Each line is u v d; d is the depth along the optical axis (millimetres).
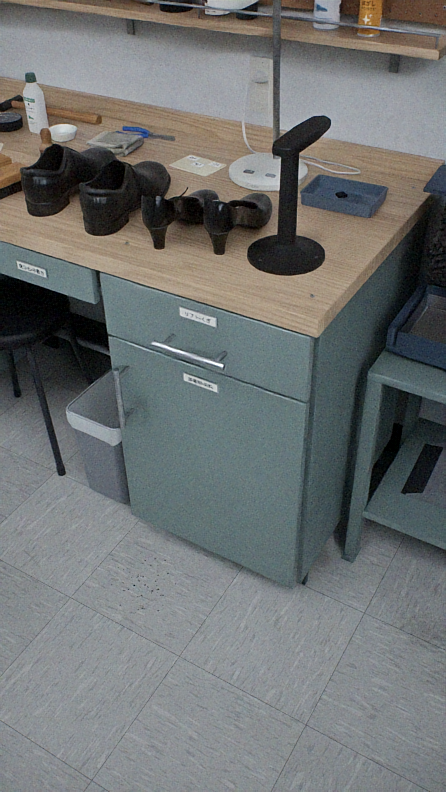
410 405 1988
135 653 1687
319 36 1507
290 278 1334
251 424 1460
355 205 1504
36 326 1904
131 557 1897
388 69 1590
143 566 1874
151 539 1941
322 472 1593
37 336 1900
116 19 1863
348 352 1476
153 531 1962
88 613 1770
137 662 1670
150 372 1531
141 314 1447
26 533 1963
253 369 1374
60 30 1967
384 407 1918
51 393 2415
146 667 1660
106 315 1503
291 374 1332
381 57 1584
